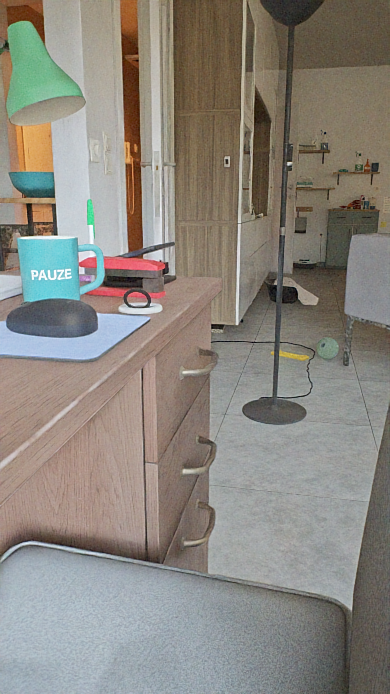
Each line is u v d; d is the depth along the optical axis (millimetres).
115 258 841
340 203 7428
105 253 2251
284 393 2572
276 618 562
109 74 2181
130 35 5666
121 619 563
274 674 488
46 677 496
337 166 7311
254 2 3330
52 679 494
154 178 2388
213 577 639
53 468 760
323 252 7648
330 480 1766
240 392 2584
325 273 6956
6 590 601
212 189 3271
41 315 567
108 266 836
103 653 525
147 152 3168
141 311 706
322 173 7373
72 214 2086
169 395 768
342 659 524
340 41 5863
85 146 2004
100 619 563
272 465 1867
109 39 2159
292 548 1418
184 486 912
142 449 722
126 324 633
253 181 5494
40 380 445
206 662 502
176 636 539
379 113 7036
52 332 566
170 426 785
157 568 655
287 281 5114
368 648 347
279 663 501
